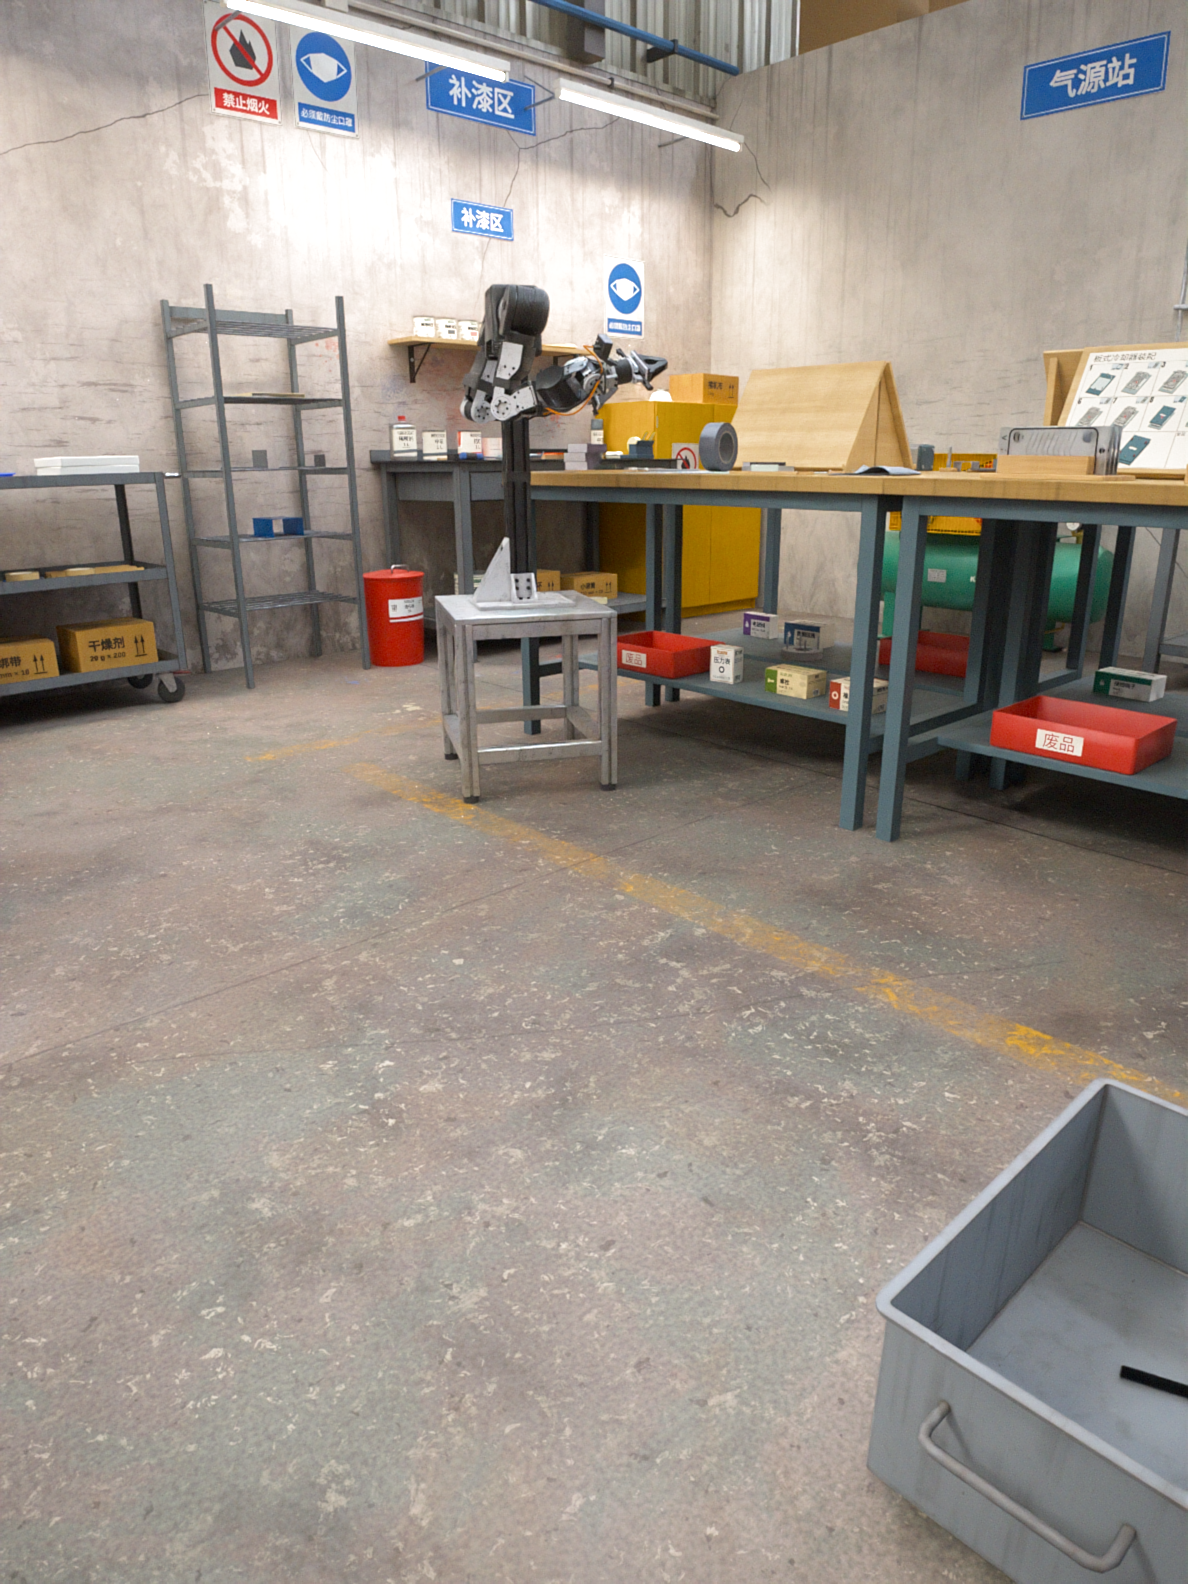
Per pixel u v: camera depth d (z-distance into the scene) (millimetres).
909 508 2058
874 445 2745
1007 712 2263
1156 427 2114
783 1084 1401
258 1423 896
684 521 5278
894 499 2149
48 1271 1067
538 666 3138
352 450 3925
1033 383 4474
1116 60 3901
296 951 1791
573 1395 928
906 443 2815
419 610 4247
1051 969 1707
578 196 4888
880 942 1811
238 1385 935
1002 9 4169
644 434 4756
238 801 2586
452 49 3804
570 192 4850
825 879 2085
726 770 2816
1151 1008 1579
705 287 5610
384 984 1678
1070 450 1888
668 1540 794
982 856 2197
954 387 4751
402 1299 1039
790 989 1654
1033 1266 1007
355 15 3939
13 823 2436
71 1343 977
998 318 4519
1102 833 2326
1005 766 2613
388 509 4508
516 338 2277
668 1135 1297
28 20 3206
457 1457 866
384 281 4316
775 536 3779
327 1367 956
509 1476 849
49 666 3371
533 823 2417
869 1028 1537
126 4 3388
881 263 4871
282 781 2746
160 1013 1587
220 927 1884
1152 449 2107
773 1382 939
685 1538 796
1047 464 1891
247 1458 862
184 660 3606
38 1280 1055
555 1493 834
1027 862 2162
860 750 2289
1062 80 4068
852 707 2274
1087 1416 851
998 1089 1382
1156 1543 624
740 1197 1185
